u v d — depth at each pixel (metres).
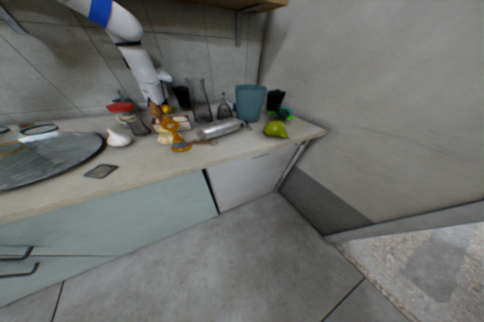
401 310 0.663
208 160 0.391
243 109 0.547
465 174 0.341
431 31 0.301
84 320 0.608
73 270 0.613
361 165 0.538
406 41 0.334
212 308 0.648
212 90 0.756
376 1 0.347
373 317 0.642
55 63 0.459
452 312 0.663
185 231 0.919
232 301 0.669
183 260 0.792
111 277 0.724
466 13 0.264
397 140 0.420
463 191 0.354
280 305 0.663
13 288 0.508
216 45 0.610
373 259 0.827
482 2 0.249
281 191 1.167
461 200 0.363
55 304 0.642
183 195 0.521
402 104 0.381
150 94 0.512
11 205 0.264
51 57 0.447
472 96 0.292
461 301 0.695
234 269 0.767
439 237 0.942
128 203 0.415
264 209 1.067
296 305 0.665
